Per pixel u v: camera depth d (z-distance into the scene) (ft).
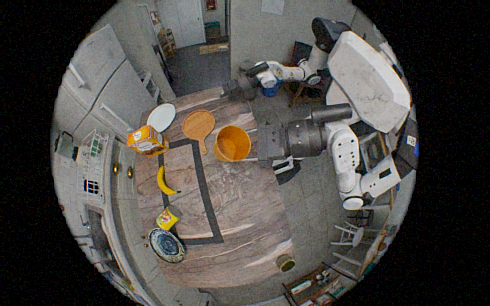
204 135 1.815
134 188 1.994
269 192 1.537
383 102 0.213
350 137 0.410
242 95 2.203
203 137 1.802
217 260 1.108
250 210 1.442
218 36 10.094
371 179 0.457
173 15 4.661
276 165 2.083
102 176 1.011
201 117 1.966
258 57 4.123
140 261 0.925
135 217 1.641
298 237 3.096
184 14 4.996
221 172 1.643
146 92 2.707
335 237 2.759
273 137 0.820
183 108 2.076
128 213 1.461
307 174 4.098
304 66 1.282
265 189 1.555
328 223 3.161
